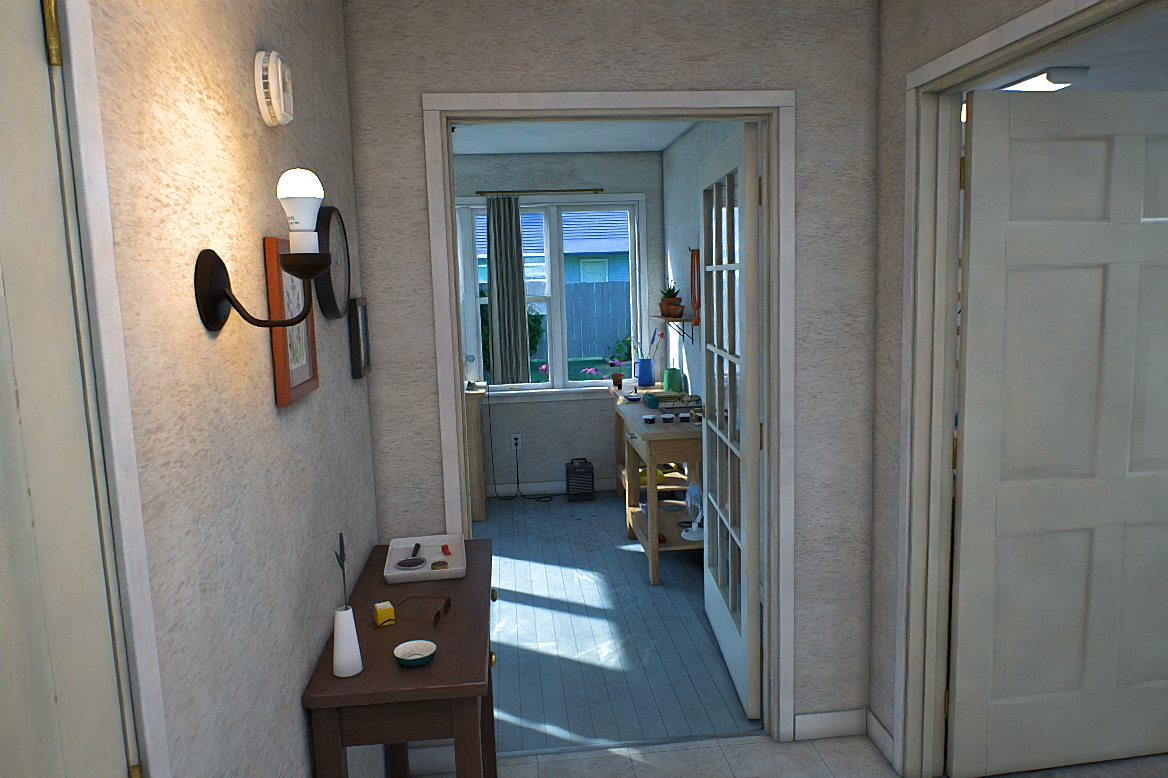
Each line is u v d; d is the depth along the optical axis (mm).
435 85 2370
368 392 2452
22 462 699
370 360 2452
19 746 676
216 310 1135
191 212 1102
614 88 2424
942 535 2426
